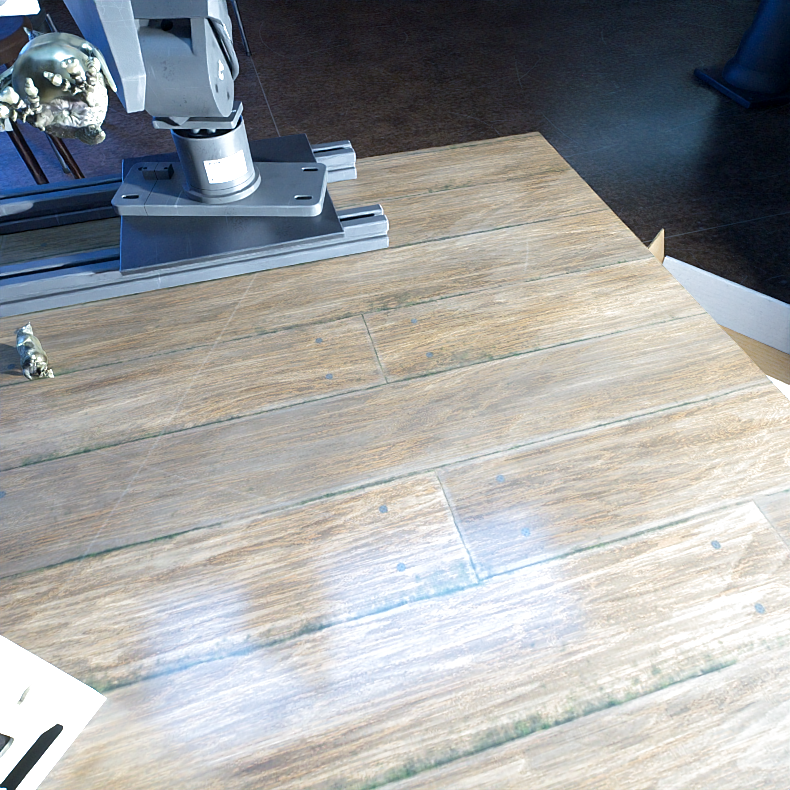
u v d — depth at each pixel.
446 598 0.331
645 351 0.454
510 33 3.121
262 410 0.419
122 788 0.274
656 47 2.984
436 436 0.403
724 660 0.309
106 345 0.462
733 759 0.280
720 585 0.335
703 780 0.275
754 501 0.369
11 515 0.366
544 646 0.314
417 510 0.367
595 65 2.844
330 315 0.483
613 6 3.381
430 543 0.352
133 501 0.372
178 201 0.511
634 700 0.297
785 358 1.577
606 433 0.404
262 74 2.801
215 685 0.302
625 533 0.356
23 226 0.557
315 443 0.400
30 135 2.423
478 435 0.404
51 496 0.375
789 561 0.344
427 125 2.457
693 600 0.329
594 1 3.438
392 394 0.428
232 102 0.467
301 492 0.376
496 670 0.306
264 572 0.341
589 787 0.273
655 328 0.471
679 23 3.199
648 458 0.391
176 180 0.533
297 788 0.274
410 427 0.408
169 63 0.409
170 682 0.304
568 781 0.275
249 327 0.474
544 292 0.500
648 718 0.291
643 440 0.400
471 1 3.452
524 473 0.384
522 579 0.338
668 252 1.887
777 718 0.291
